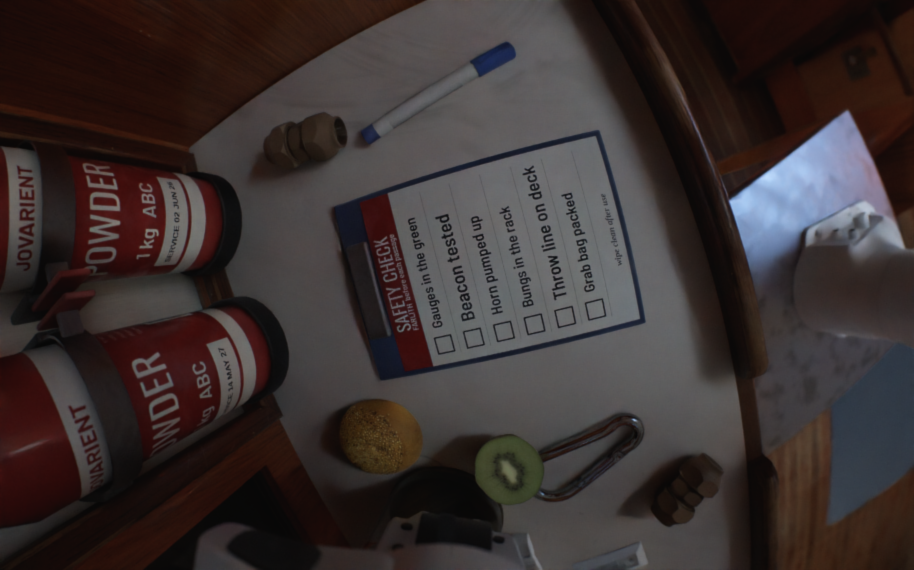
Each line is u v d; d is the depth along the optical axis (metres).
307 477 0.330
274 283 0.315
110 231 0.166
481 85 0.267
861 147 0.340
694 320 0.258
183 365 0.187
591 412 0.279
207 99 0.269
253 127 0.303
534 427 0.288
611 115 0.253
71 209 0.134
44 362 0.111
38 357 0.111
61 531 0.104
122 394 0.137
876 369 0.938
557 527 0.295
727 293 0.235
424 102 0.263
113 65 0.171
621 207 0.256
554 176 0.261
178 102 0.250
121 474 0.130
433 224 0.280
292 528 0.290
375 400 0.294
